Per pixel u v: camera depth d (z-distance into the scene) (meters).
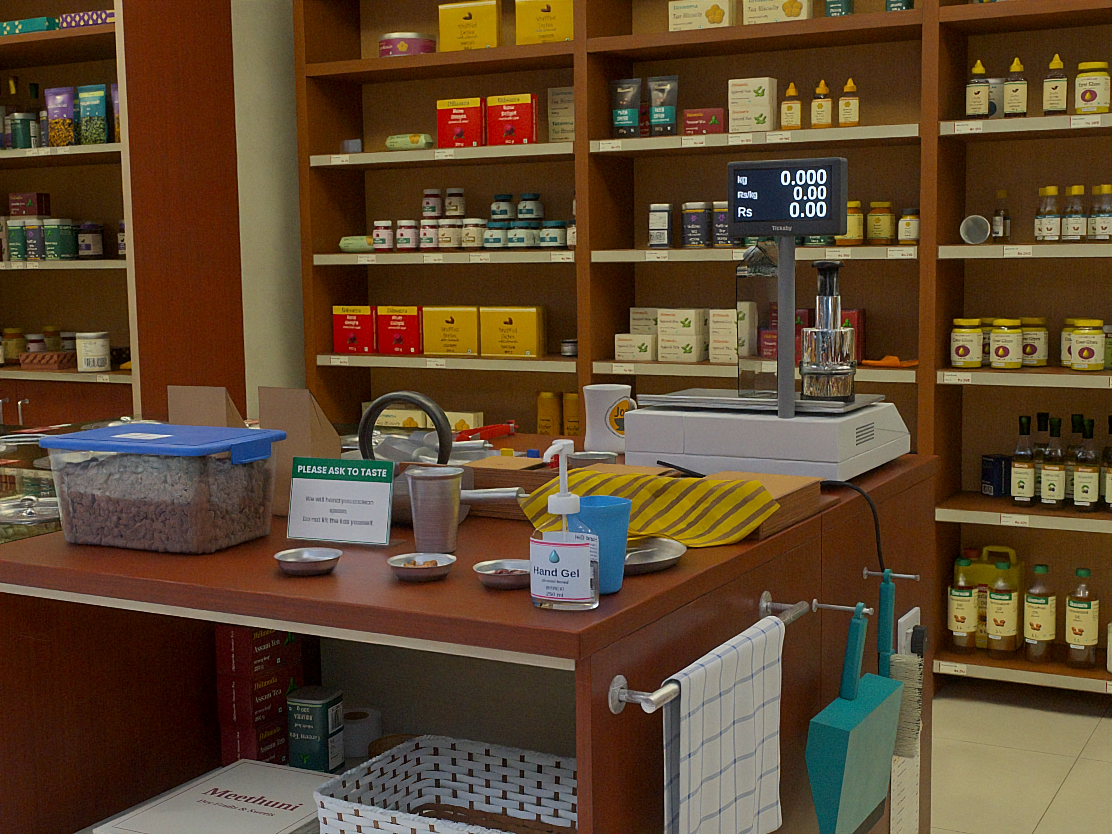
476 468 2.106
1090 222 4.059
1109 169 4.144
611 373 4.597
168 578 1.743
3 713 1.962
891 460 2.595
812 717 2.101
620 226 4.767
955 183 4.233
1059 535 4.314
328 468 1.936
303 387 5.413
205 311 4.948
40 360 5.020
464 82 5.105
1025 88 4.015
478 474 2.106
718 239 4.451
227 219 5.024
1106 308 4.187
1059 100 3.962
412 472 1.888
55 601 2.032
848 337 2.348
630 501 1.627
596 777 1.519
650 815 1.638
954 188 4.225
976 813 3.383
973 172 4.322
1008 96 4.031
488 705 2.394
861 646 2.054
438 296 5.247
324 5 5.103
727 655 1.666
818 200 2.233
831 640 2.161
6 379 5.049
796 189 2.247
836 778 1.967
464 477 2.057
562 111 4.847
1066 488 4.155
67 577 1.809
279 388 2.121
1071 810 3.392
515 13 4.983
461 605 1.589
